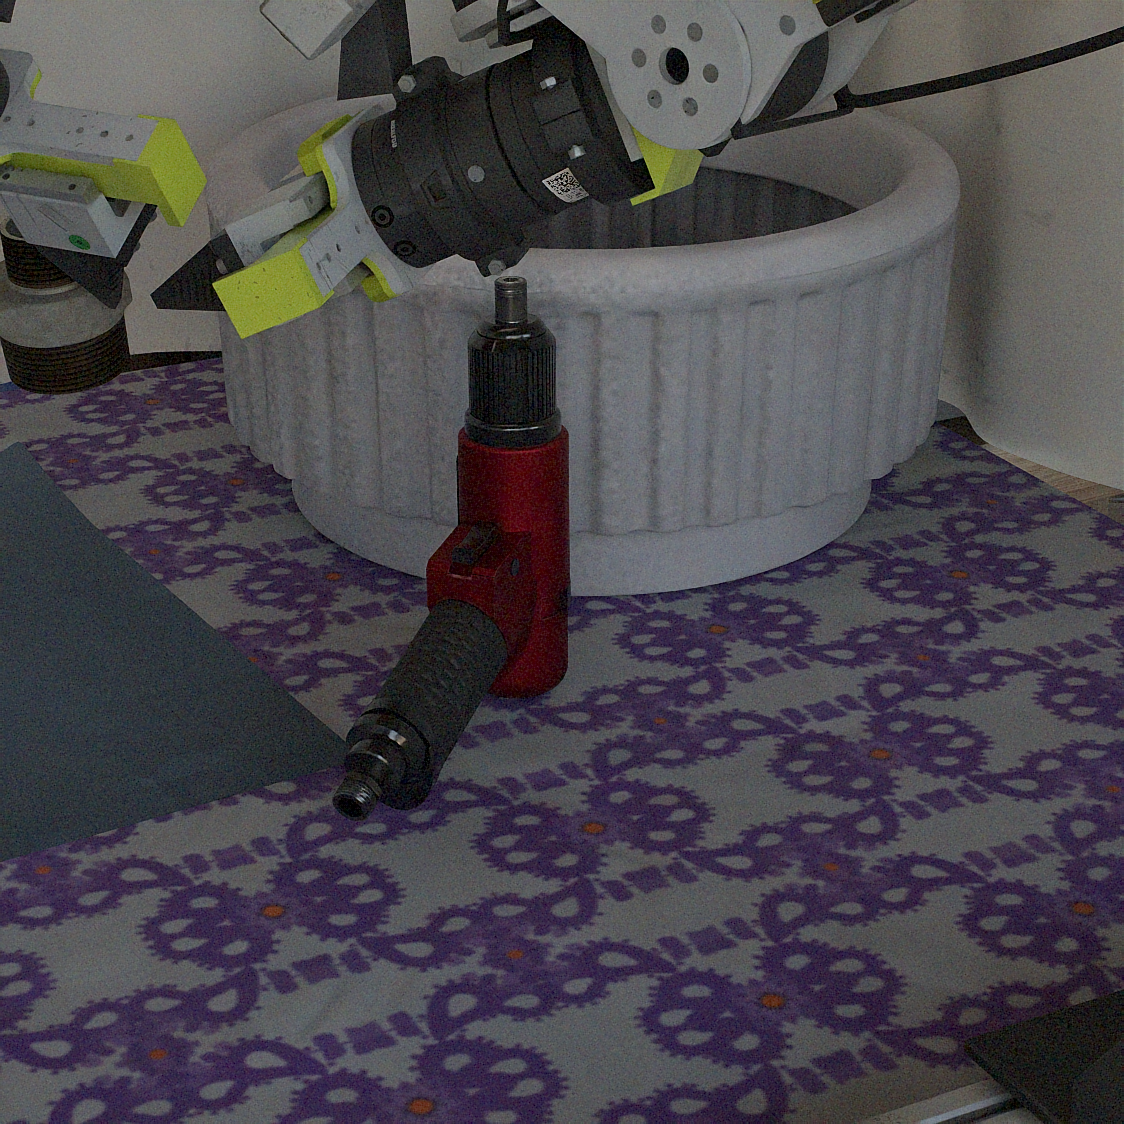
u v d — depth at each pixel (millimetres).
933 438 1476
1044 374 1418
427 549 1282
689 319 1178
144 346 1611
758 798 1086
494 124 869
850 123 1414
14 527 1354
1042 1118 827
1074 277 1382
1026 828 1063
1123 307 1367
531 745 1130
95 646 1221
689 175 889
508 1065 908
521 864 1036
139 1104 888
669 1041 922
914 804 1081
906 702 1168
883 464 1284
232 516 1369
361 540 1309
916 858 1040
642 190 876
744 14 795
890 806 1080
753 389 1211
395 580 1293
